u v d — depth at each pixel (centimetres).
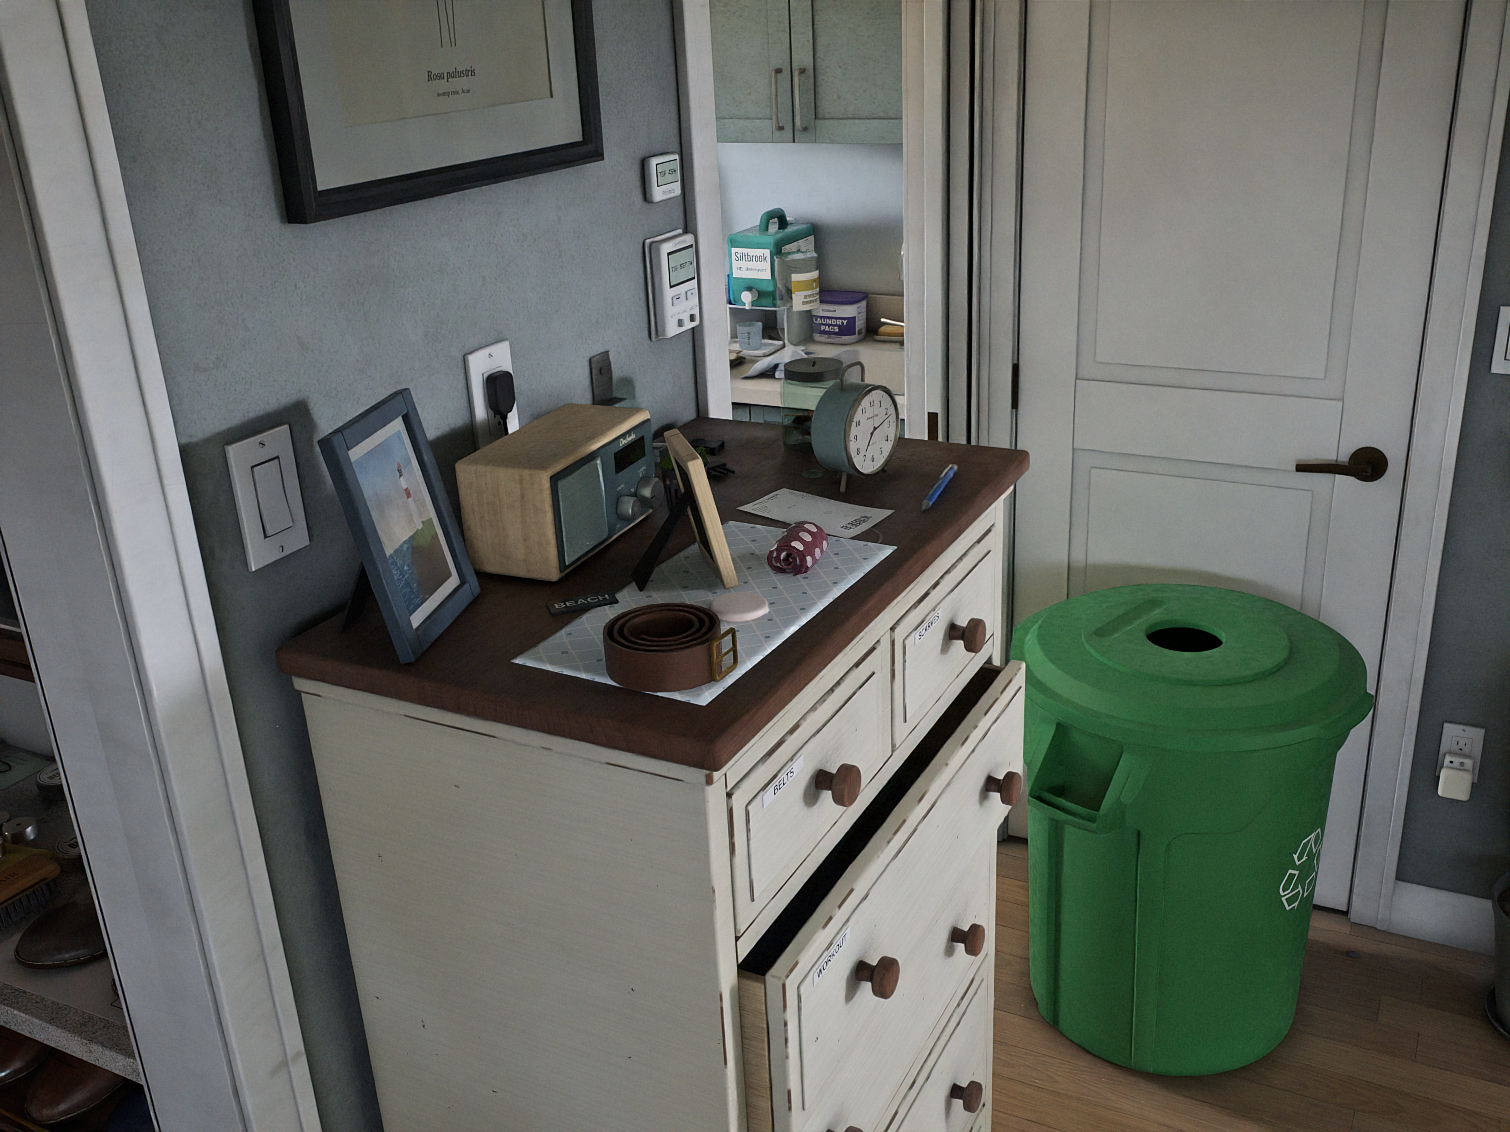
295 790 133.9
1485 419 246.8
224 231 117.7
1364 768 279.5
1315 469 257.4
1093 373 276.5
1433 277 242.5
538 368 158.3
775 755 120.5
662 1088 125.6
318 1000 140.7
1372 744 276.8
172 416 115.6
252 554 124.4
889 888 137.6
